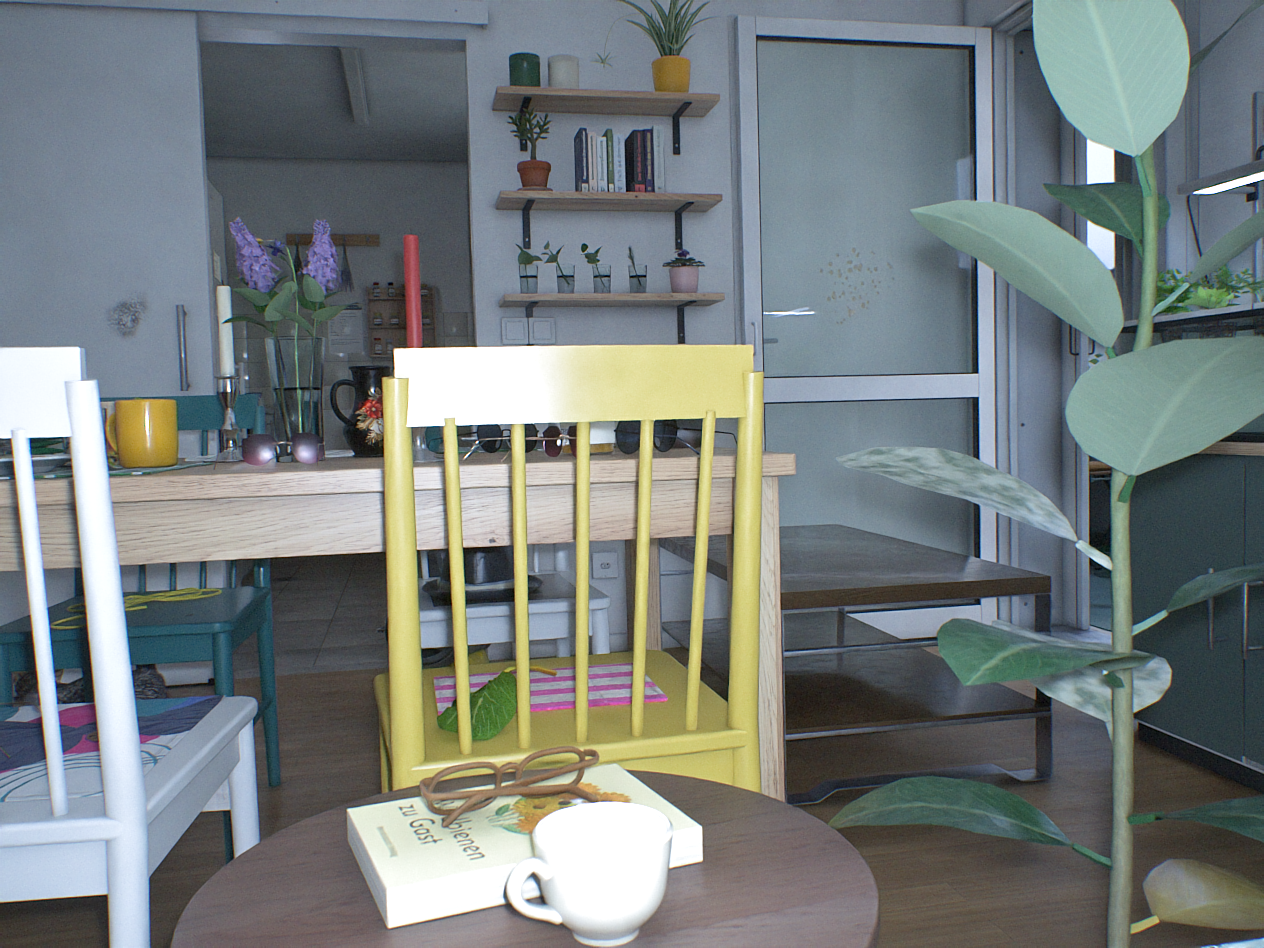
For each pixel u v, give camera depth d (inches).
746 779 47.15
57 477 52.44
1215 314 87.42
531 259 136.60
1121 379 26.03
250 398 93.57
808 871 28.24
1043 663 25.28
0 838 37.99
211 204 178.43
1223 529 87.68
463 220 270.65
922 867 74.51
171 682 132.12
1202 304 91.75
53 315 127.42
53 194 126.79
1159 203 33.14
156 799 40.61
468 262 271.41
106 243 128.22
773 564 58.21
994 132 147.75
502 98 133.68
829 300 142.12
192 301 130.50
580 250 142.20
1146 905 67.98
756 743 47.40
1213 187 94.63
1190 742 92.41
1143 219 30.73
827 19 141.63
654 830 26.05
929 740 102.94
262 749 105.92
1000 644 26.80
